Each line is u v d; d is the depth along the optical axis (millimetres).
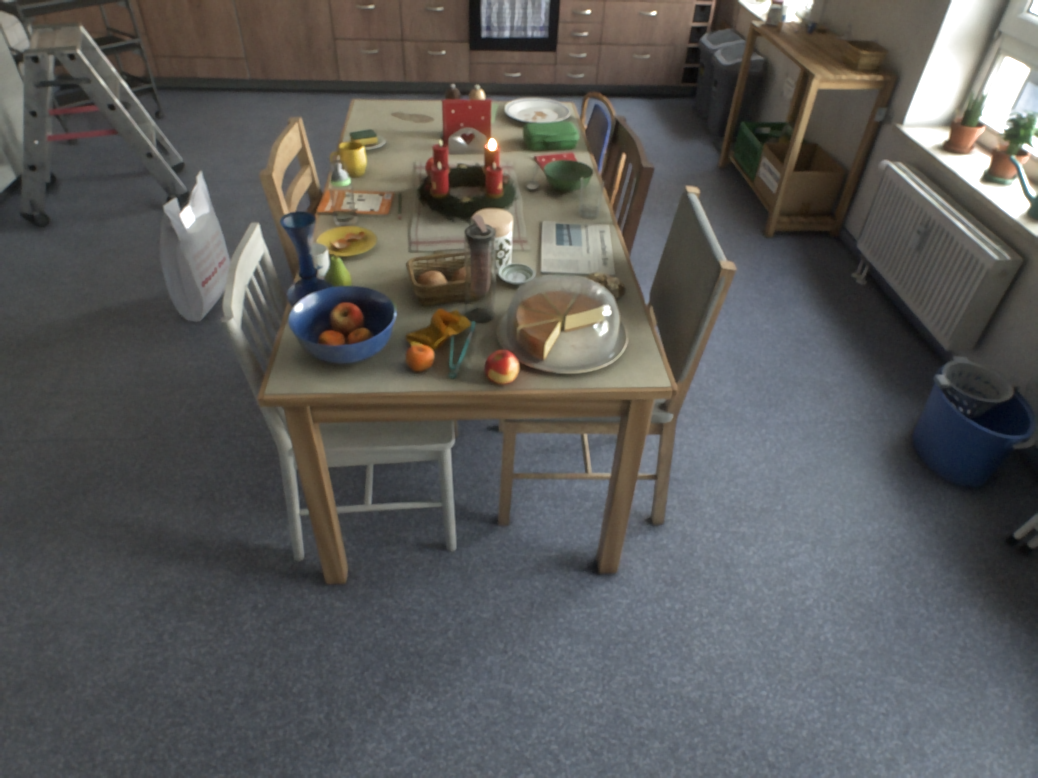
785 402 2651
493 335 1672
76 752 1632
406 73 4906
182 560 2030
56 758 1621
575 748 1675
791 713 1758
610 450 2426
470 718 1719
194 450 2356
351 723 1700
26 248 3279
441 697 1755
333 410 1570
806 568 2087
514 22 4691
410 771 1624
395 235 2017
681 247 1841
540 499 2249
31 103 3148
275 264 3256
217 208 3645
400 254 1938
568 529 2163
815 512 2251
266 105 4776
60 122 4089
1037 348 2420
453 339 1654
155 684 1756
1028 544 2139
